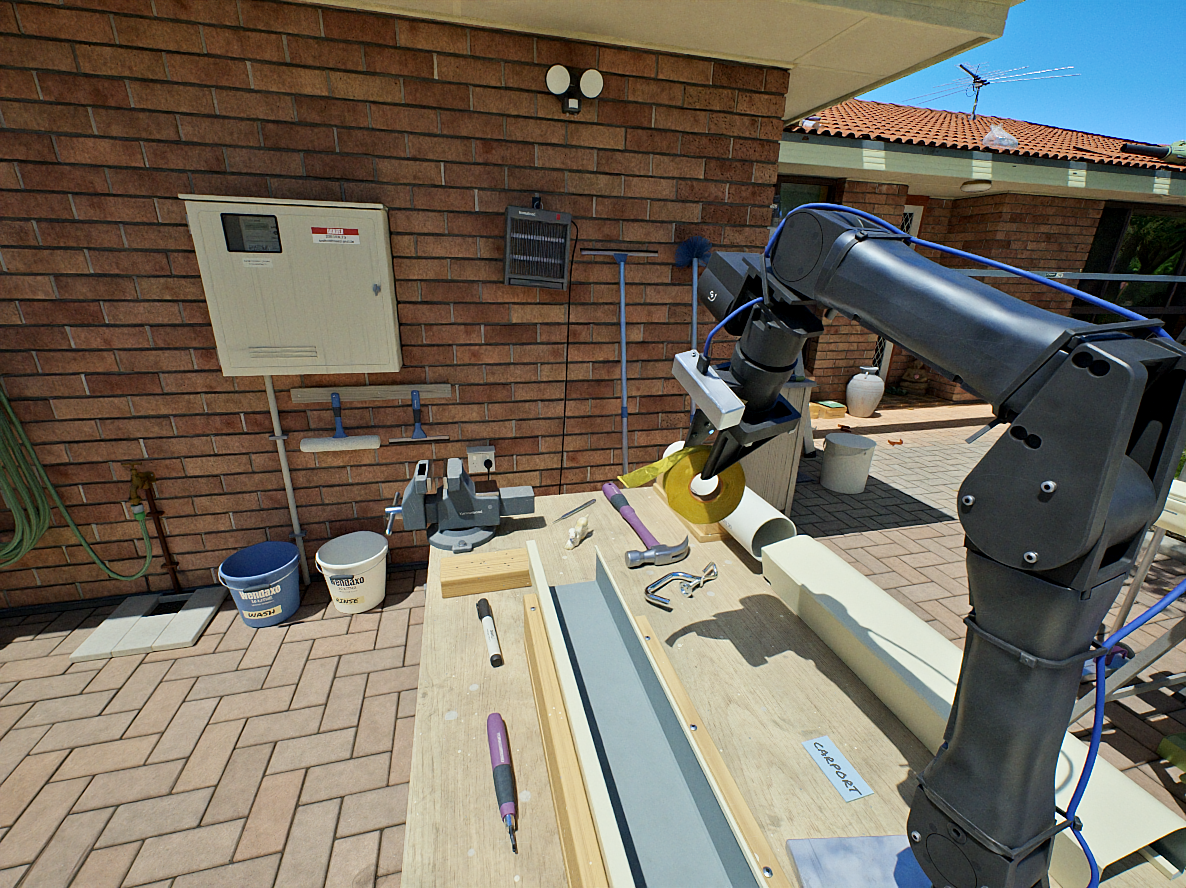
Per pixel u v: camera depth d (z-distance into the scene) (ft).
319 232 5.739
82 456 6.291
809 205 1.349
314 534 7.351
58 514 6.434
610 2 5.393
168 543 6.882
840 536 9.233
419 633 6.558
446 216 6.452
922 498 10.882
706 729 1.881
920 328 1.072
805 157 12.810
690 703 1.991
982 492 0.952
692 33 6.056
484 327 6.997
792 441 9.155
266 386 6.461
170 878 3.921
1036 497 0.876
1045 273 13.882
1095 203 17.555
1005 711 1.011
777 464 9.240
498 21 5.856
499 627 2.463
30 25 4.973
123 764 4.778
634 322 7.543
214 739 5.044
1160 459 0.898
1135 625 0.968
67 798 4.466
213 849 4.110
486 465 7.417
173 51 5.316
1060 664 0.936
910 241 1.247
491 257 6.723
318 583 7.523
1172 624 7.081
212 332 6.209
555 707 1.697
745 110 6.921
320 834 4.235
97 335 5.925
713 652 2.337
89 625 6.555
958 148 13.587
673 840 1.510
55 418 6.107
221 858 4.050
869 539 9.150
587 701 1.985
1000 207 16.766
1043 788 1.050
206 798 4.493
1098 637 6.792
